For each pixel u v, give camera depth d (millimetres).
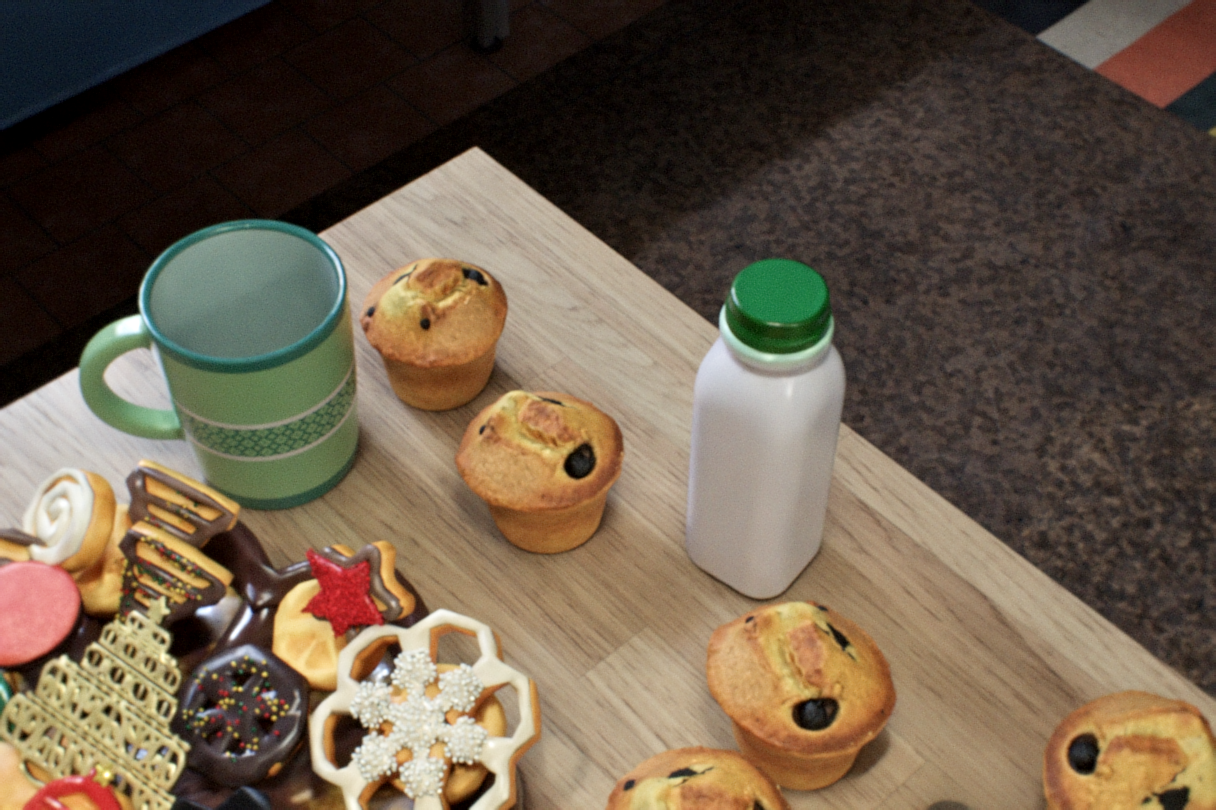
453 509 792
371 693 608
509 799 594
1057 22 2593
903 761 707
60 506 650
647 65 2516
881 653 684
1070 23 2592
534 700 605
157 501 653
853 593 763
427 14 2589
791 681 656
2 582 642
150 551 643
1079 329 2162
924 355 2129
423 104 2446
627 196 2322
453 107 2442
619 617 753
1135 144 2405
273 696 617
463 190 942
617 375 850
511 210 931
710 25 2582
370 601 623
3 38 2145
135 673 592
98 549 646
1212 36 2571
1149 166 2374
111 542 674
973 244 2266
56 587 640
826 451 709
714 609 757
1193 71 2515
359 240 914
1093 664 740
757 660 659
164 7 2195
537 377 849
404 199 936
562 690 728
